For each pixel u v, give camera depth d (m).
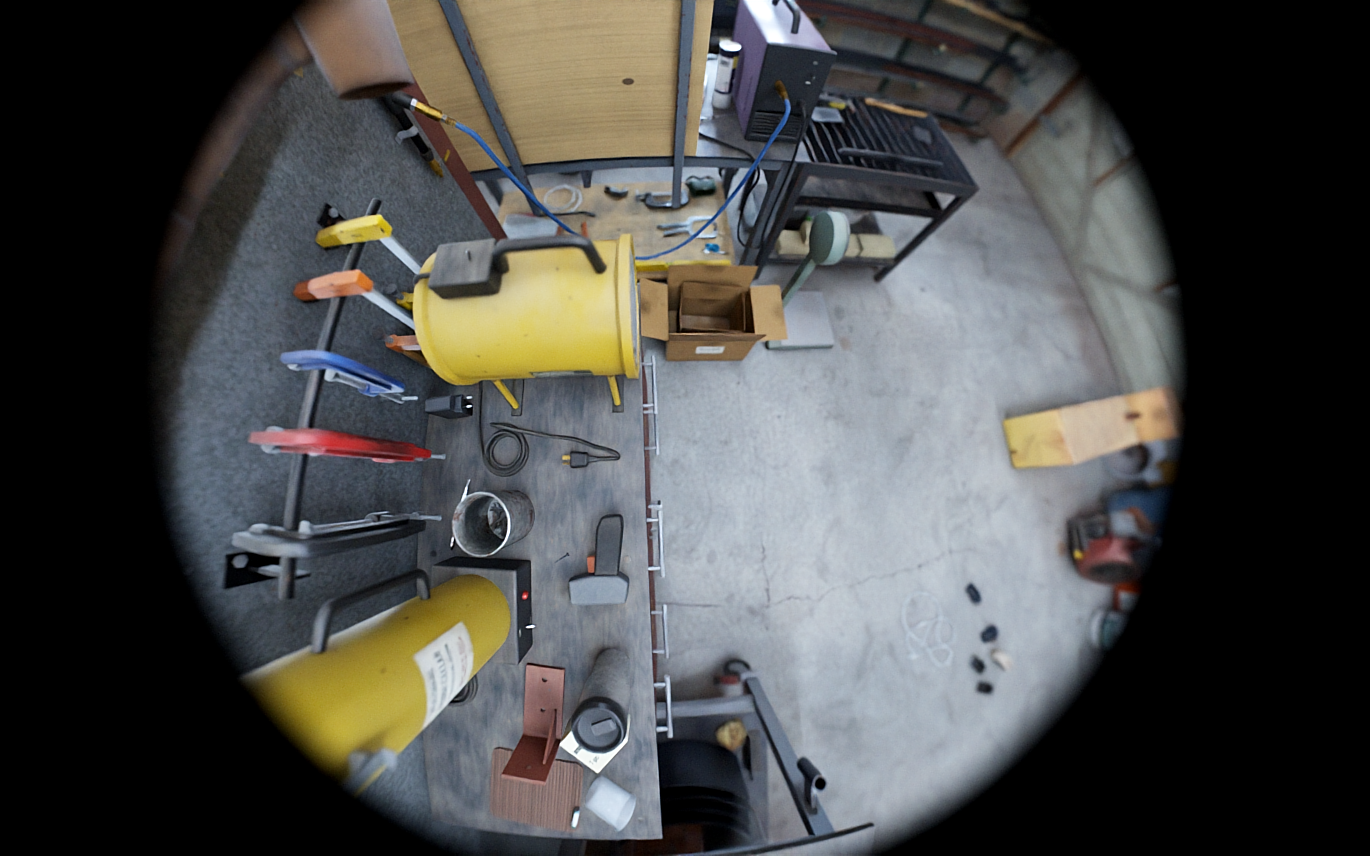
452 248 0.385
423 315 0.406
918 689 1.161
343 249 0.419
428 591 0.367
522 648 0.469
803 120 0.776
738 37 0.827
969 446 1.533
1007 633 1.220
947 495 1.454
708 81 1.028
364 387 0.417
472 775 0.424
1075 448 1.160
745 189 1.783
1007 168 2.351
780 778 1.049
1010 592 1.287
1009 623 1.236
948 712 1.112
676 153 0.855
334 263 0.404
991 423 1.575
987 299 1.839
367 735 0.175
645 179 2.027
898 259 1.603
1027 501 1.436
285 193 0.309
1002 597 1.281
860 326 1.733
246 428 0.274
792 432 1.546
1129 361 1.621
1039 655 1.167
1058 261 2.012
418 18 0.458
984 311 1.807
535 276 0.420
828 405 1.591
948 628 1.248
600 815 0.413
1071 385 1.665
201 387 0.225
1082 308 1.877
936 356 1.693
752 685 1.026
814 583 1.334
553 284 0.418
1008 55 1.788
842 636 1.257
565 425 0.643
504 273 0.403
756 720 0.922
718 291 1.470
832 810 0.984
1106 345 1.783
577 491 0.605
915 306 1.791
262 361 0.297
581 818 0.409
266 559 0.272
